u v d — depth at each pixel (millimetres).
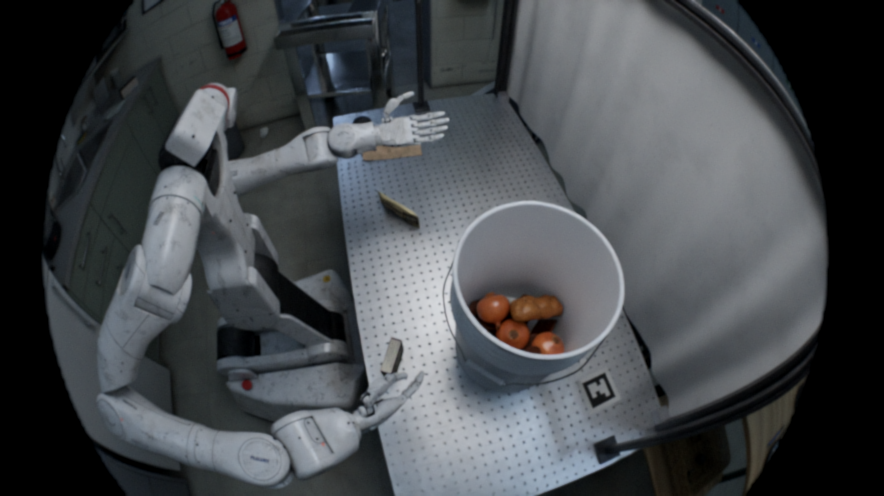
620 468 1312
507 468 761
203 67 1938
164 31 1540
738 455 1205
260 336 1313
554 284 849
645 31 611
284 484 467
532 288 919
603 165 972
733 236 533
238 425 1416
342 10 3759
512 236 766
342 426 515
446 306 975
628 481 1271
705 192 592
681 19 485
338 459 480
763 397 279
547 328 889
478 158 1265
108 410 353
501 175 1223
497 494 717
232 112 695
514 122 1379
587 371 873
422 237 1090
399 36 3246
